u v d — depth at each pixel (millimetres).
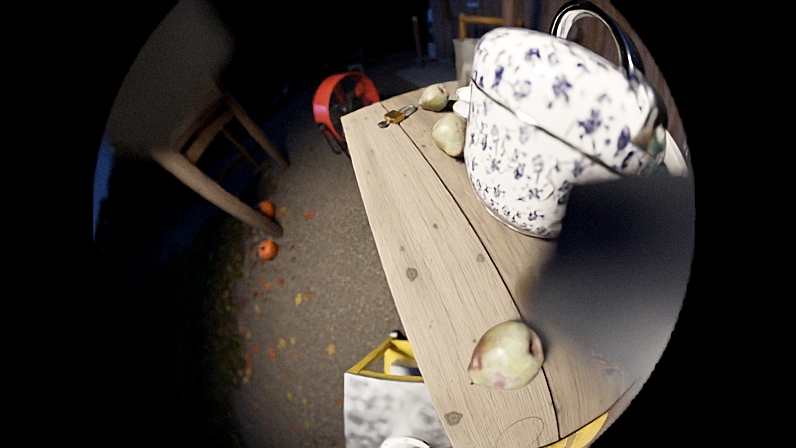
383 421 222
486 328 160
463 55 292
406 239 241
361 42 3927
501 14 1095
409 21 4642
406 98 470
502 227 216
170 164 427
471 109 160
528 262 184
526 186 128
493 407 105
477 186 202
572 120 63
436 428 194
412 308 193
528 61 65
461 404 118
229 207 859
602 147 55
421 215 255
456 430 98
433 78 2402
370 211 279
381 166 328
